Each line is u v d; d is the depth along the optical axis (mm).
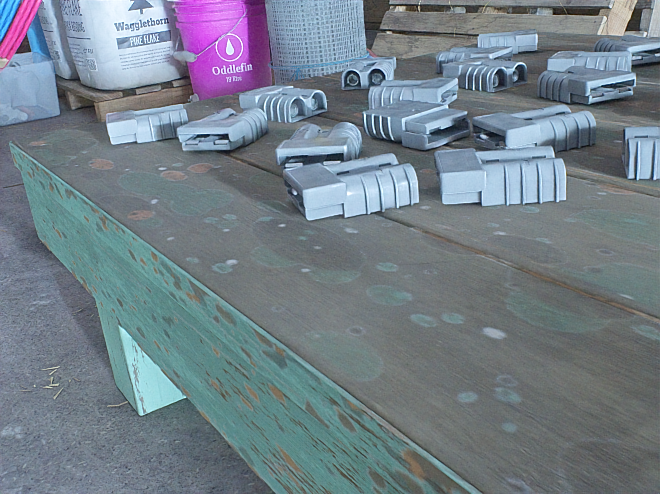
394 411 289
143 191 599
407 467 279
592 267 389
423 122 623
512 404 286
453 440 270
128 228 525
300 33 2117
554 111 611
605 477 245
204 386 482
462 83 846
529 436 268
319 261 432
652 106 687
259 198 553
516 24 2352
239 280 419
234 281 418
